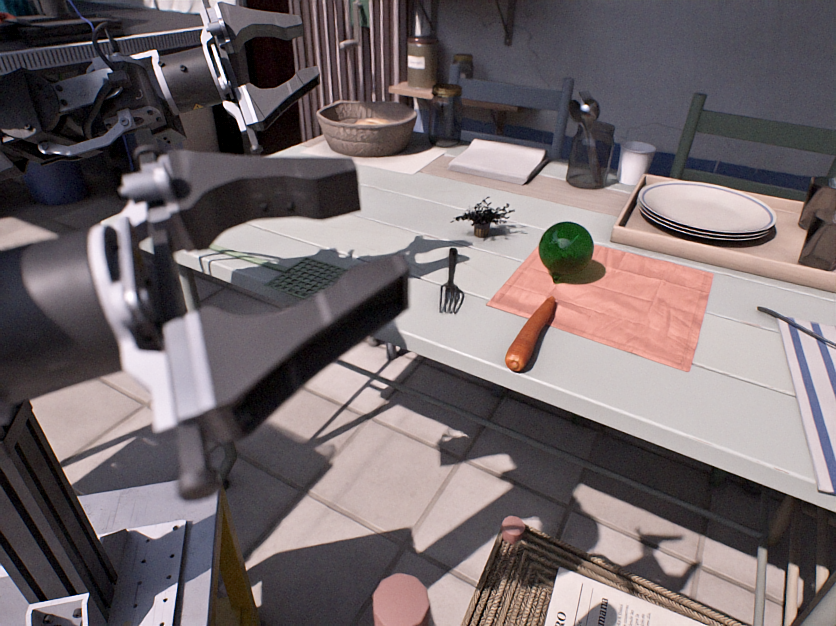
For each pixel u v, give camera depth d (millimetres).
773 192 1377
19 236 2504
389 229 968
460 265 866
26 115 516
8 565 561
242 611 1007
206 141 3101
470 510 1356
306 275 825
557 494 1401
